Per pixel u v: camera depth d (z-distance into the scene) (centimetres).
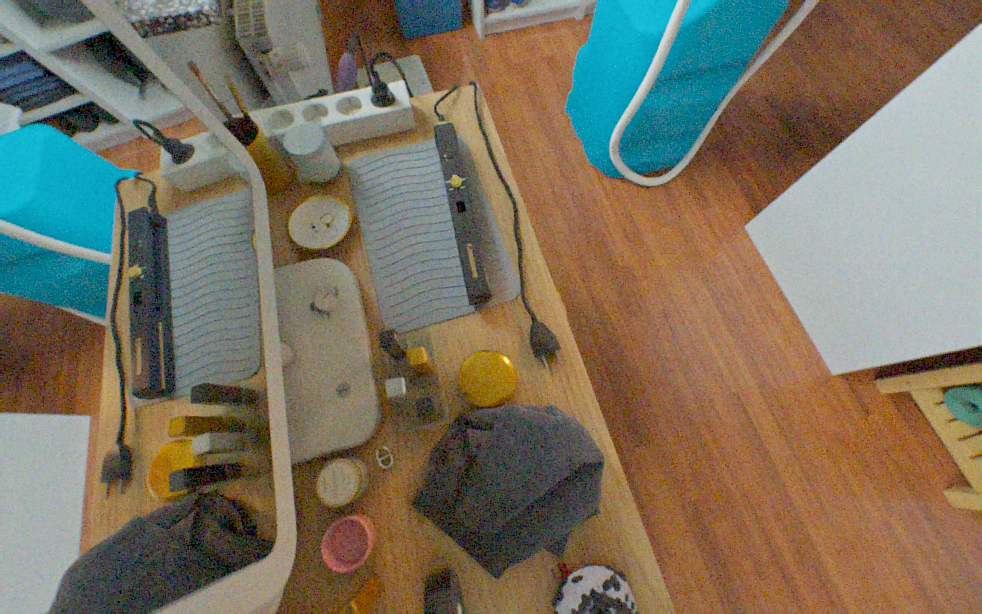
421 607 38.9
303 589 39.4
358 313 47.5
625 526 41.3
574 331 127.9
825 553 105.2
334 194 56.6
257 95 92.2
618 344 126.3
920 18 181.0
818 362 123.8
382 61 173.0
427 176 57.4
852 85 166.2
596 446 38.7
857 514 108.5
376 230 54.1
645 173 150.4
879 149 94.7
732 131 157.6
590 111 139.5
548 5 173.7
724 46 102.4
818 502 109.6
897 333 101.3
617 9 108.5
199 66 67.8
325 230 53.7
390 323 49.3
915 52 173.1
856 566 104.1
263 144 50.2
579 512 38.1
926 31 177.8
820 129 157.7
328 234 53.6
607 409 119.0
